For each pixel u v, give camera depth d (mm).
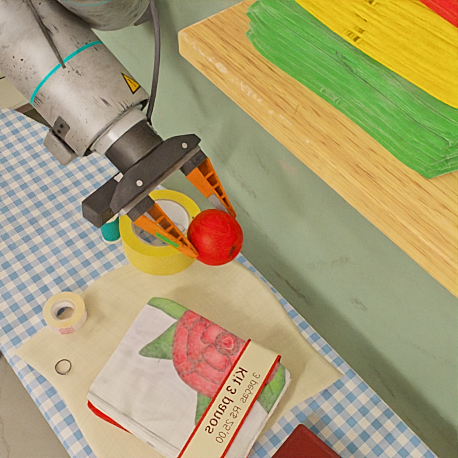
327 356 771
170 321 738
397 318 755
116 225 823
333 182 345
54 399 721
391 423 727
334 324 907
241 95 374
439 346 713
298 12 348
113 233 831
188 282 821
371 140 348
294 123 352
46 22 560
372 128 346
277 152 770
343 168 334
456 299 640
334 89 351
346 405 736
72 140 588
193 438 657
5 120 973
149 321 739
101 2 531
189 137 633
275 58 377
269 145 776
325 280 854
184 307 751
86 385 732
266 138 773
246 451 660
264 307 805
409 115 321
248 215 942
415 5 283
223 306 803
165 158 611
